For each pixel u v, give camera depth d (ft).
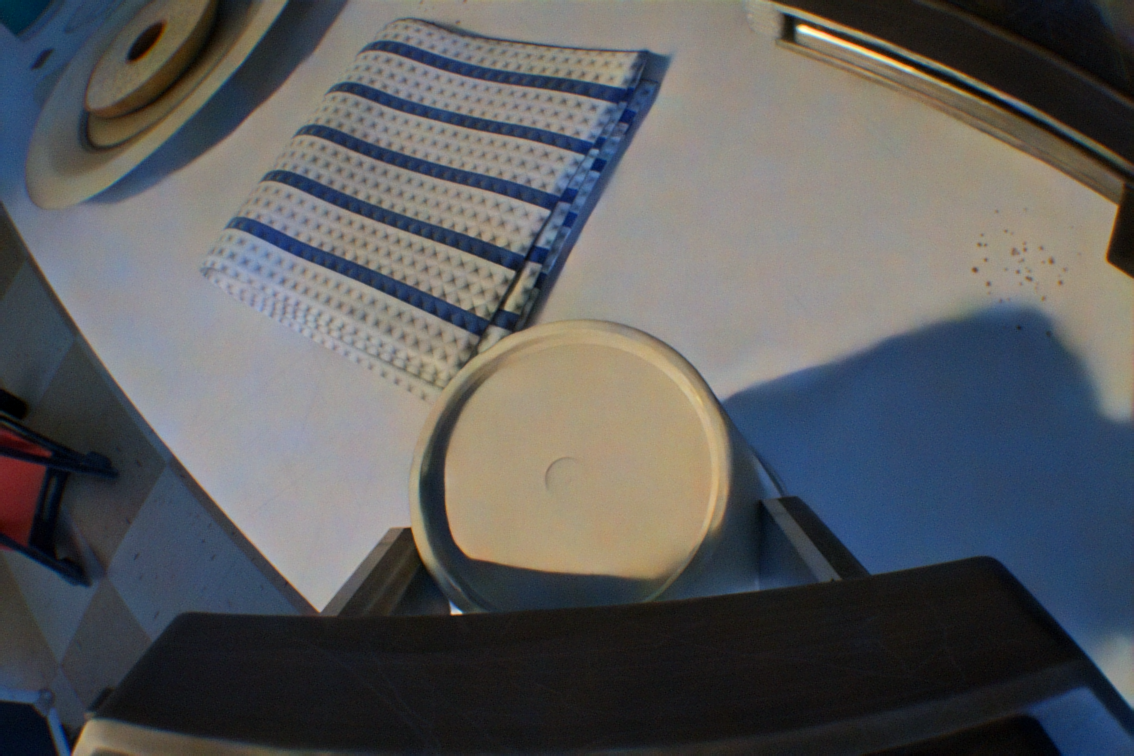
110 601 4.348
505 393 0.423
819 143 0.775
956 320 0.664
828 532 0.369
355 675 0.203
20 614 4.558
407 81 0.928
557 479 0.397
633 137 0.839
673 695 0.186
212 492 0.806
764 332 0.710
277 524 0.767
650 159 0.821
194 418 0.855
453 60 0.934
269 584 4.084
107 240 1.055
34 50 1.623
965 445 0.619
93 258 1.051
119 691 0.186
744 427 0.681
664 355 0.396
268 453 0.805
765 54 0.841
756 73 0.833
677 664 0.200
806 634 0.206
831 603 0.220
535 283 0.782
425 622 0.232
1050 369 0.620
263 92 1.071
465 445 0.417
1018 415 0.614
